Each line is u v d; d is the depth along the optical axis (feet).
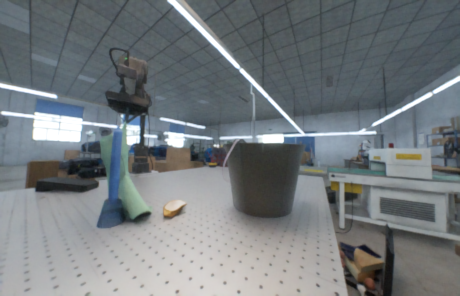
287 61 14.767
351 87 20.040
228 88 21.734
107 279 0.684
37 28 10.750
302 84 19.735
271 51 13.344
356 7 8.832
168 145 42.087
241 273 0.753
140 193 2.064
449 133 14.605
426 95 8.901
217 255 0.883
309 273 0.757
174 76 18.433
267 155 1.328
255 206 1.411
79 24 10.517
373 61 14.105
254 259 0.856
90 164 11.751
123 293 0.620
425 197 4.635
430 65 14.122
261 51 13.389
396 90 20.290
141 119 3.027
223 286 0.676
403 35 10.711
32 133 22.466
